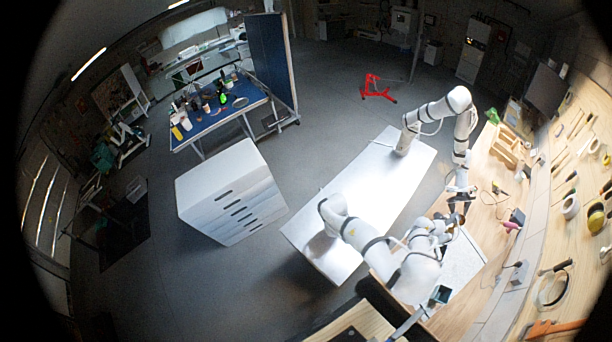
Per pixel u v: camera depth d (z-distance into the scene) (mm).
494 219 861
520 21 1762
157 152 2868
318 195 1063
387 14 4586
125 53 2914
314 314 1321
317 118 3003
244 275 1565
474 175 1093
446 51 4214
